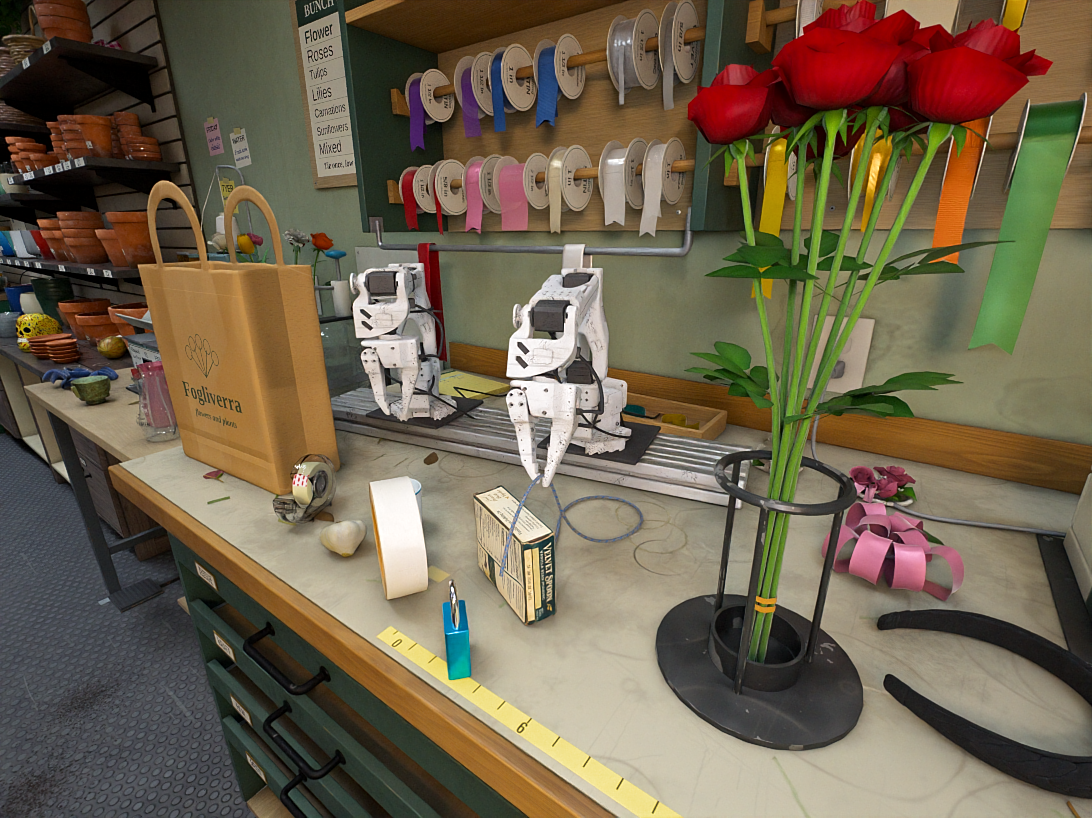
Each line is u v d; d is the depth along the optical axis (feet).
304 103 4.726
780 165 2.134
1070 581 1.724
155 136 6.558
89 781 4.099
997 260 1.817
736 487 1.189
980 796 1.089
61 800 3.962
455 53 3.597
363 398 3.261
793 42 0.820
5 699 4.828
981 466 2.480
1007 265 1.804
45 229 7.998
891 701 1.310
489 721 1.268
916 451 2.622
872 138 0.973
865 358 2.656
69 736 4.468
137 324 5.296
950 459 2.546
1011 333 1.840
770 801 1.084
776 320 2.877
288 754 2.241
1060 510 2.178
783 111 1.066
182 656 5.308
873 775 1.134
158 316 2.501
